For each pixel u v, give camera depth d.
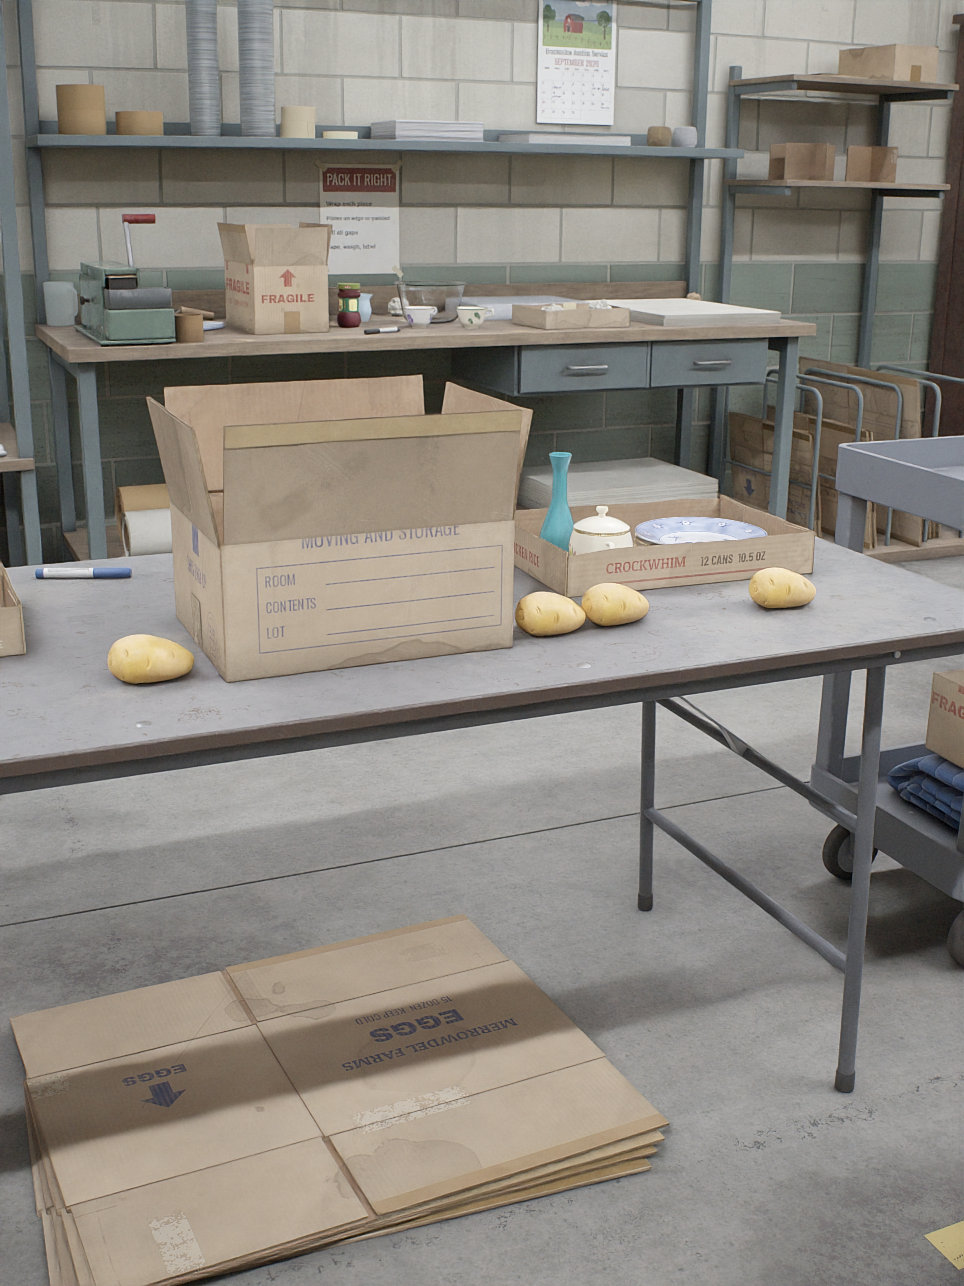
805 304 5.563
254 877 2.738
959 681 2.547
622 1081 2.067
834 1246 1.785
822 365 5.404
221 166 4.537
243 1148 1.910
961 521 2.234
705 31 4.993
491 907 2.636
